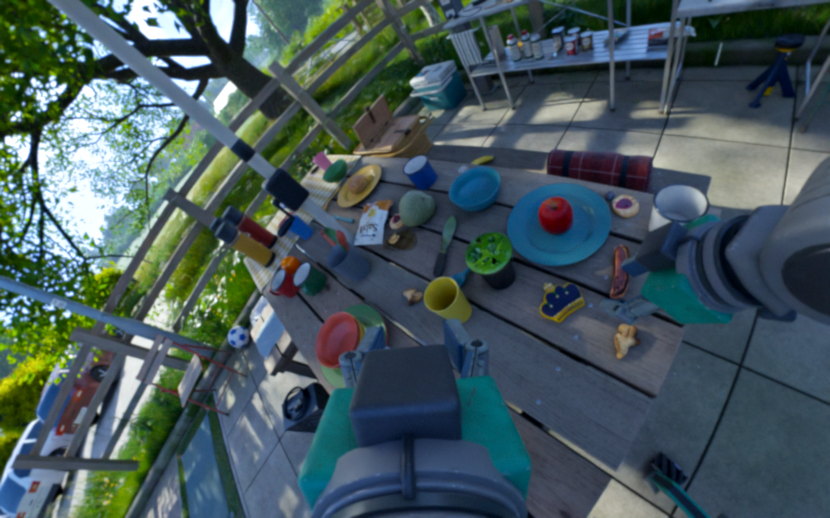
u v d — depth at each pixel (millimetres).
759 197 871
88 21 307
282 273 987
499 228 648
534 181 657
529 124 1857
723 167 1004
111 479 2843
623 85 1553
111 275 9018
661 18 1455
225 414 2113
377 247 852
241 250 1100
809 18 883
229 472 1784
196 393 2470
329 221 824
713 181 1009
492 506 58
